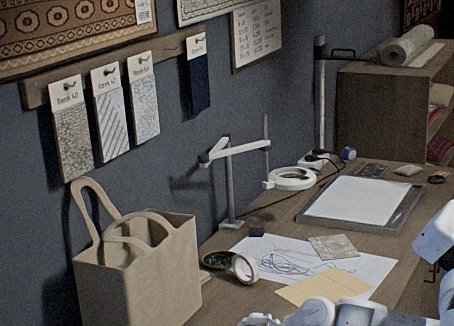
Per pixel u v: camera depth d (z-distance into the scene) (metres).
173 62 2.045
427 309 2.577
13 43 1.426
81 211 1.745
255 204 2.556
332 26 3.278
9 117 1.480
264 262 2.128
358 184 2.625
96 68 1.659
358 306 1.389
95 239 1.678
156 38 1.924
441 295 1.069
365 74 3.360
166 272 1.686
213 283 2.021
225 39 2.321
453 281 1.068
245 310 1.876
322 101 3.222
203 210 2.341
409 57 3.530
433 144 4.060
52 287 1.682
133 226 1.811
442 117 3.756
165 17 1.974
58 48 1.553
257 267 1.964
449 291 1.057
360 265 2.084
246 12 2.408
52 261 1.669
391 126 3.403
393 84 3.319
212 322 1.827
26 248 1.581
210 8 2.158
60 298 1.715
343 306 1.408
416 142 3.379
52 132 1.608
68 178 1.610
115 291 1.578
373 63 3.556
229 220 2.375
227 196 2.341
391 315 1.382
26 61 1.467
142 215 1.738
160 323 1.703
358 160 2.955
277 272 2.065
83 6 1.611
